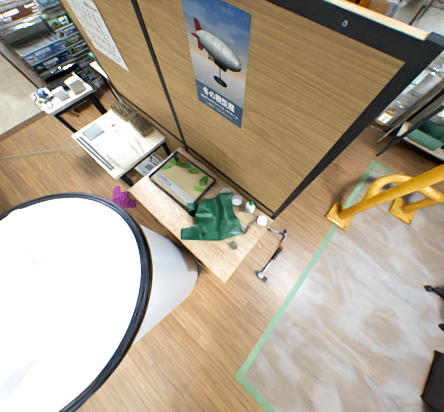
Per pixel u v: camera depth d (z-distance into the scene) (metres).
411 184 1.065
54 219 0.557
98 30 0.777
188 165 1.098
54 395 0.390
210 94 0.584
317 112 0.383
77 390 0.403
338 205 1.806
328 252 1.671
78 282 0.532
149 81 0.814
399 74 0.258
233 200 1.028
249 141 0.628
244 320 1.450
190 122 0.836
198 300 1.496
